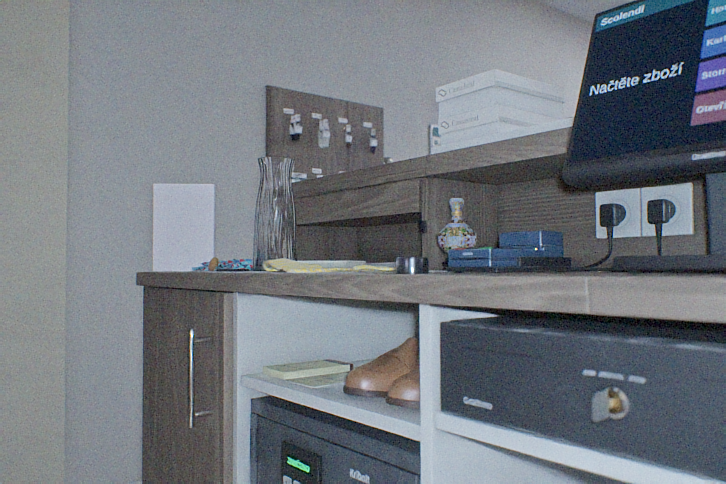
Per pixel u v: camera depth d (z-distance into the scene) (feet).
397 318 4.275
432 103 11.849
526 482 2.649
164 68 8.647
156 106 8.561
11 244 7.166
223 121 9.171
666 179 3.454
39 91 7.396
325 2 10.377
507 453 2.579
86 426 7.881
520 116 3.705
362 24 10.852
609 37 2.661
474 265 2.747
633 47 2.545
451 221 3.471
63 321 7.481
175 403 4.041
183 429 3.933
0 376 7.059
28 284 7.262
